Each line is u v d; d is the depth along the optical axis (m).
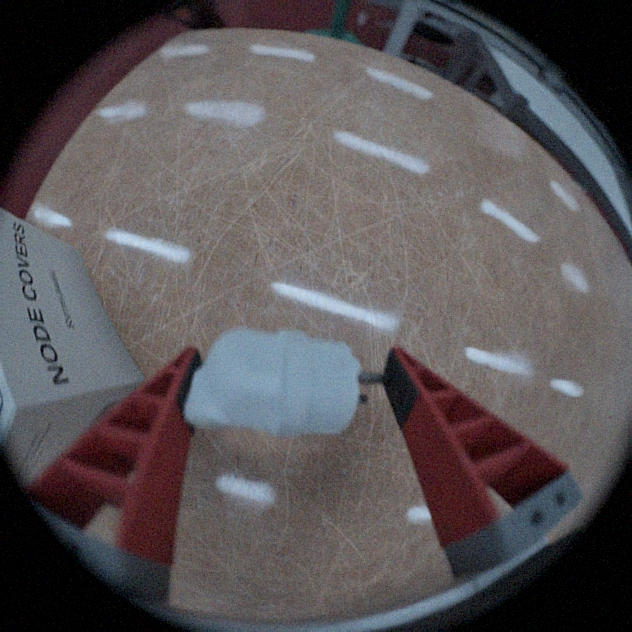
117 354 0.130
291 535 0.144
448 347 0.174
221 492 0.143
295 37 0.202
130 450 0.051
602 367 0.208
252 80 0.183
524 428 0.177
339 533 0.148
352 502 0.153
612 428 0.209
